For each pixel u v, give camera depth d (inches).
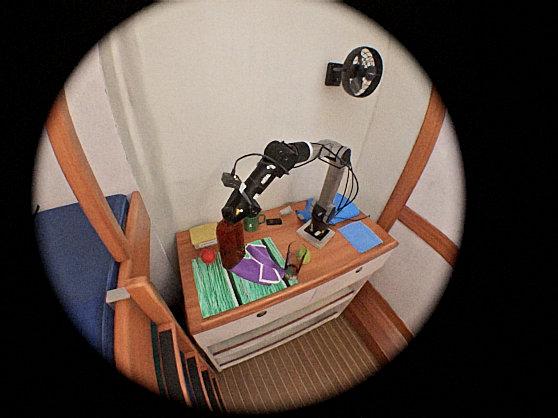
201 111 25.18
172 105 23.42
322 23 23.47
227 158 30.60
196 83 22.99
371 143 38.63
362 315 49.09
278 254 31.28
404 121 30.85
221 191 33.83
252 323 27.20
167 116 23.94
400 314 36.96
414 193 31.29
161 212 31.72
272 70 25.32
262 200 38.86
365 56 28.61
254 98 26.74
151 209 30.69
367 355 45.82
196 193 32.17
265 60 24.23
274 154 18.18
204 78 22.98
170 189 29.98
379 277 41.92
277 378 43.14
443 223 26.90
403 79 28.57
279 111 29.26
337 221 36.16
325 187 28.77
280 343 47.96
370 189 41.42
